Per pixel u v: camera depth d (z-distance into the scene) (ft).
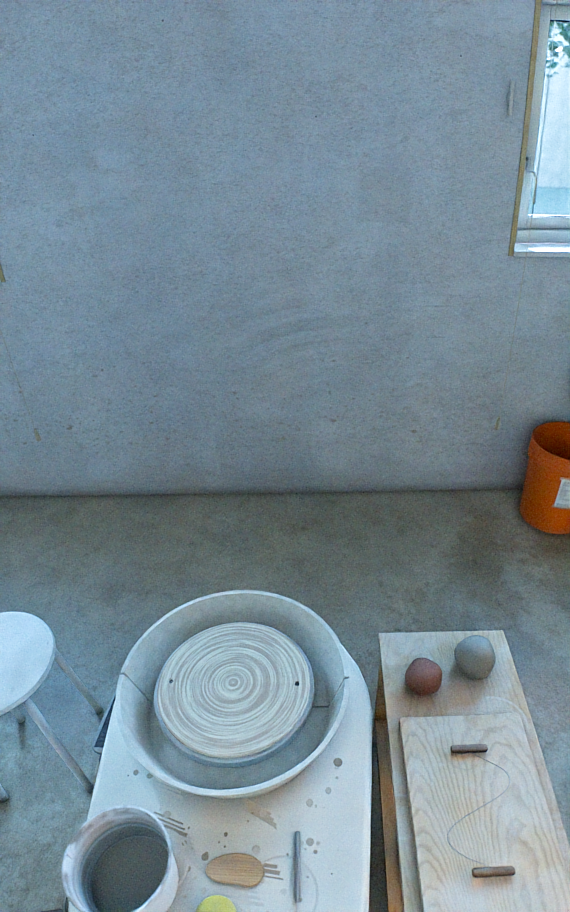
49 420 7.256
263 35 4.599
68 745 4.657
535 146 5.430
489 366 6.489
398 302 6.090
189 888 2.567
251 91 4.897
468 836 2.606
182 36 4.621
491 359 6.433
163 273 6.017
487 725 3.136
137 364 6.707
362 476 7.561
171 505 7.679
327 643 3.552
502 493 7.469
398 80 4.772
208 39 4.633
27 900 3.552
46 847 3.891
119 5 4.464
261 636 3.613
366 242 5.716
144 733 3.253
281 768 3.105
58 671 5.356
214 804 2.948
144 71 4.810
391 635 3.835
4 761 4.518
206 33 4.602
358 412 6.966
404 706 3.349
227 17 4.517
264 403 6.956
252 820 2.862
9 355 6.696
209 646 3.563
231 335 6.429
